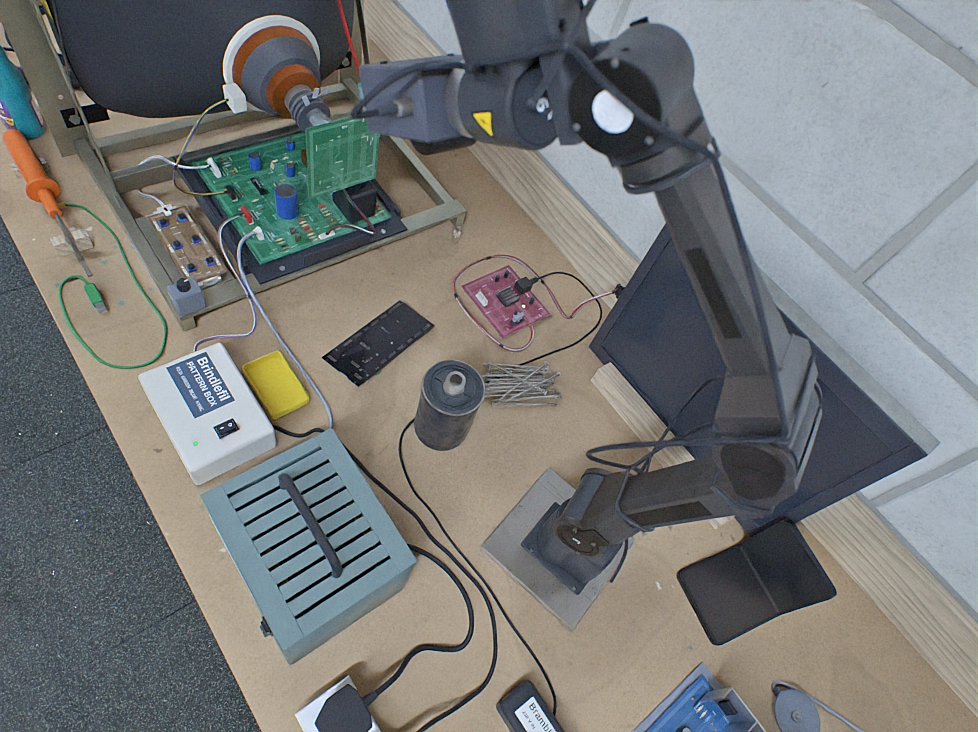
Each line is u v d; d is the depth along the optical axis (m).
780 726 0.767
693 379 0.857
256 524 0.652
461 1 0.354
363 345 0.923
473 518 0.835
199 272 0.898
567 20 0.353
